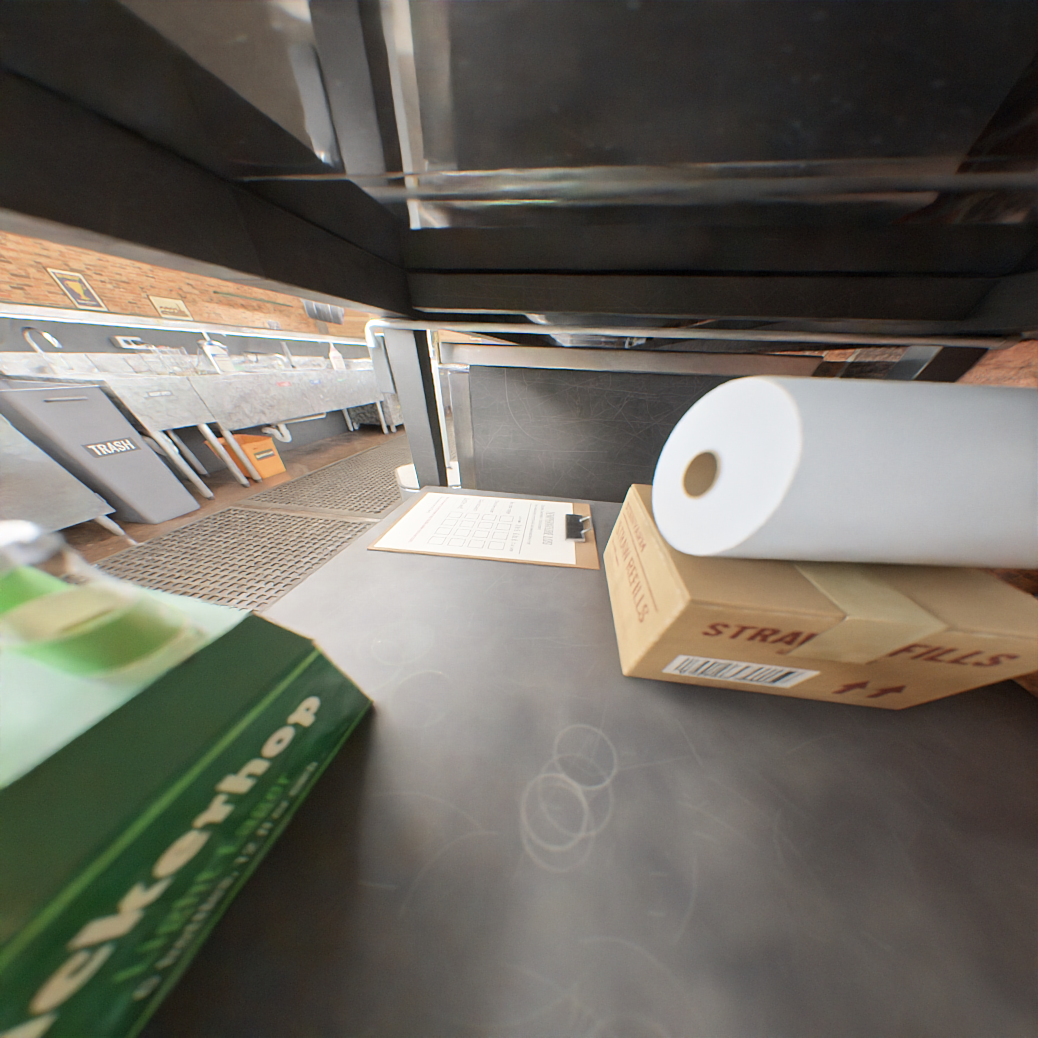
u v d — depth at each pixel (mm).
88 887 91
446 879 157
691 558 210
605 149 152
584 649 285
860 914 152
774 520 139
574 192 192
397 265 367
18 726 93
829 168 159
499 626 306
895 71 107
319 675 166
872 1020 127
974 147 141
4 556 74
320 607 320
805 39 98
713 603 173
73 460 1200
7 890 78
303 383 2098
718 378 489
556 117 133
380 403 3049
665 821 180
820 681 224
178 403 1460
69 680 106
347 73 116
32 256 5410
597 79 114
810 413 127
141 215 162
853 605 173
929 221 210
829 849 172
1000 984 136
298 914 146
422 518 494
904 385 141
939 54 101
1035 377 317
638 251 288
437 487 622
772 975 136
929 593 186
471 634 296
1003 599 183
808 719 236
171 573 1150
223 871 136
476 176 179
